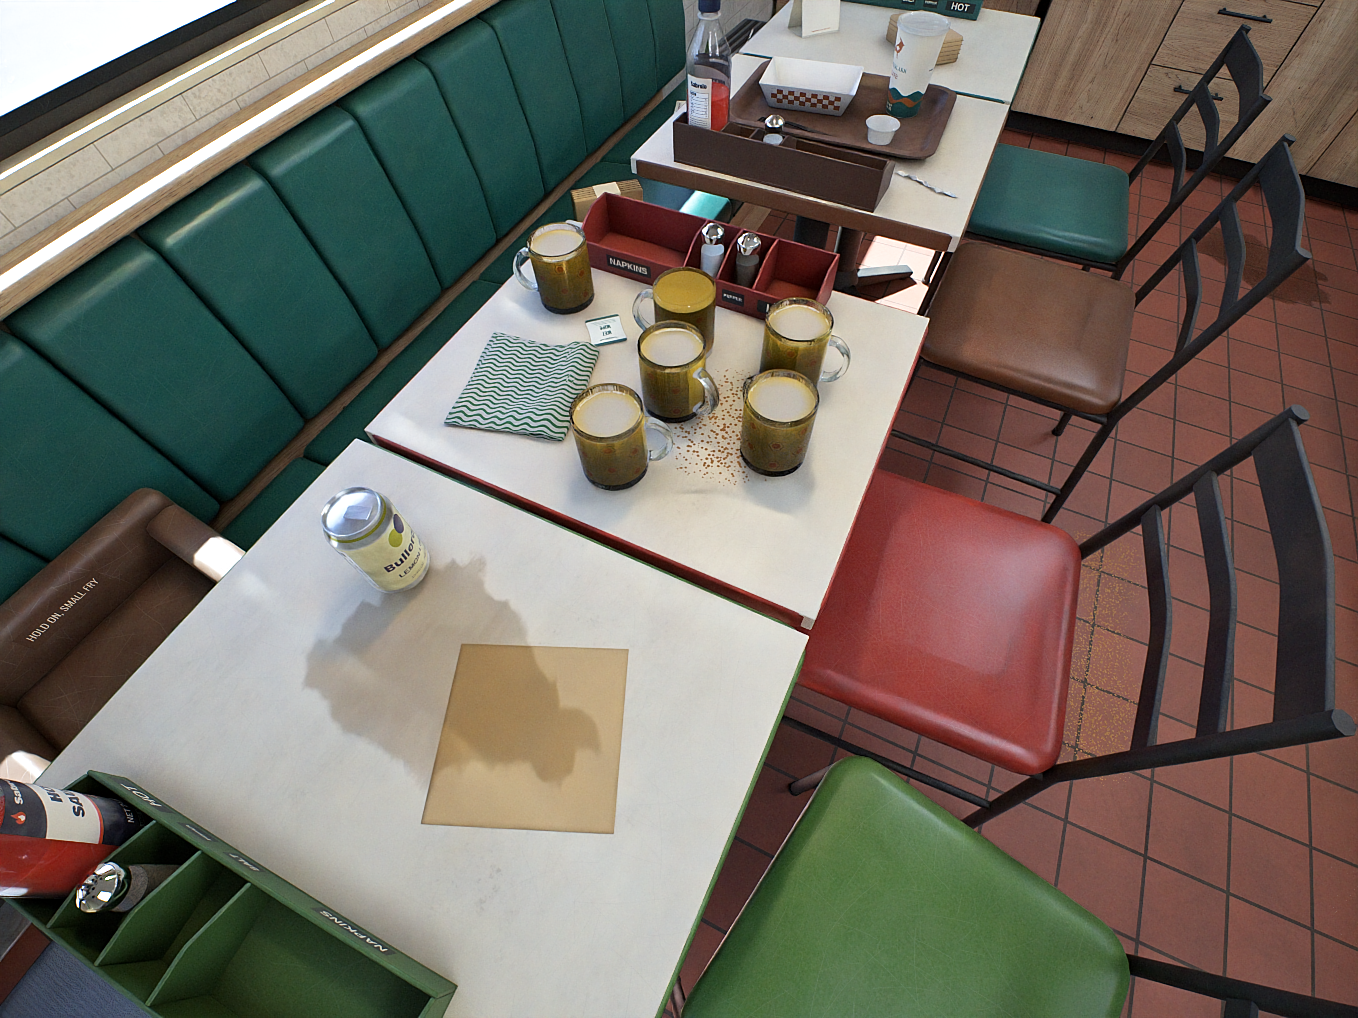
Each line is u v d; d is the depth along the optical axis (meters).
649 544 0.663
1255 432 0.693
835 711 1.289
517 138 1.355
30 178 0.756
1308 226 2.190
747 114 1.176
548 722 0.563
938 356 1.206
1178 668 1.314
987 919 0.682
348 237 1.074
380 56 1.046
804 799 1.198
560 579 0.643
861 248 2.152
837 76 1.194
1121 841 1.138
